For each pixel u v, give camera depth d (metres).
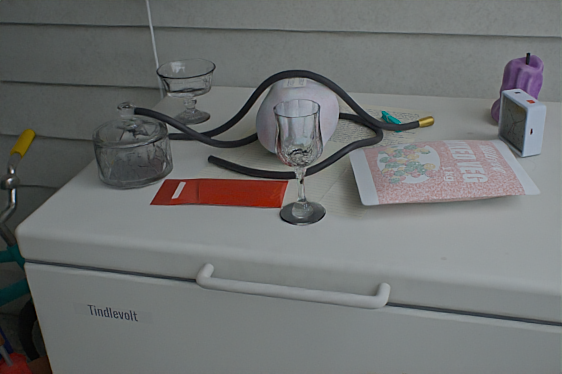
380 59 1.548
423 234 0.971
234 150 1.238
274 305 0.984
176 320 1.045
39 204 1.993
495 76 1.498
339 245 0.957
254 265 0.956
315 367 1.018
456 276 0.889
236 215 1.041
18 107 1.854
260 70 1.628
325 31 1.542
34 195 1.987
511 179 1.021
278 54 1.604
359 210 1.035
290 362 1.026
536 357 0.914
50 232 1.030
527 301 0.874
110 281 1.043
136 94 1.752
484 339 0.921
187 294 1.016
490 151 1.092
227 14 1.582
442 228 0.983
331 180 1.122
